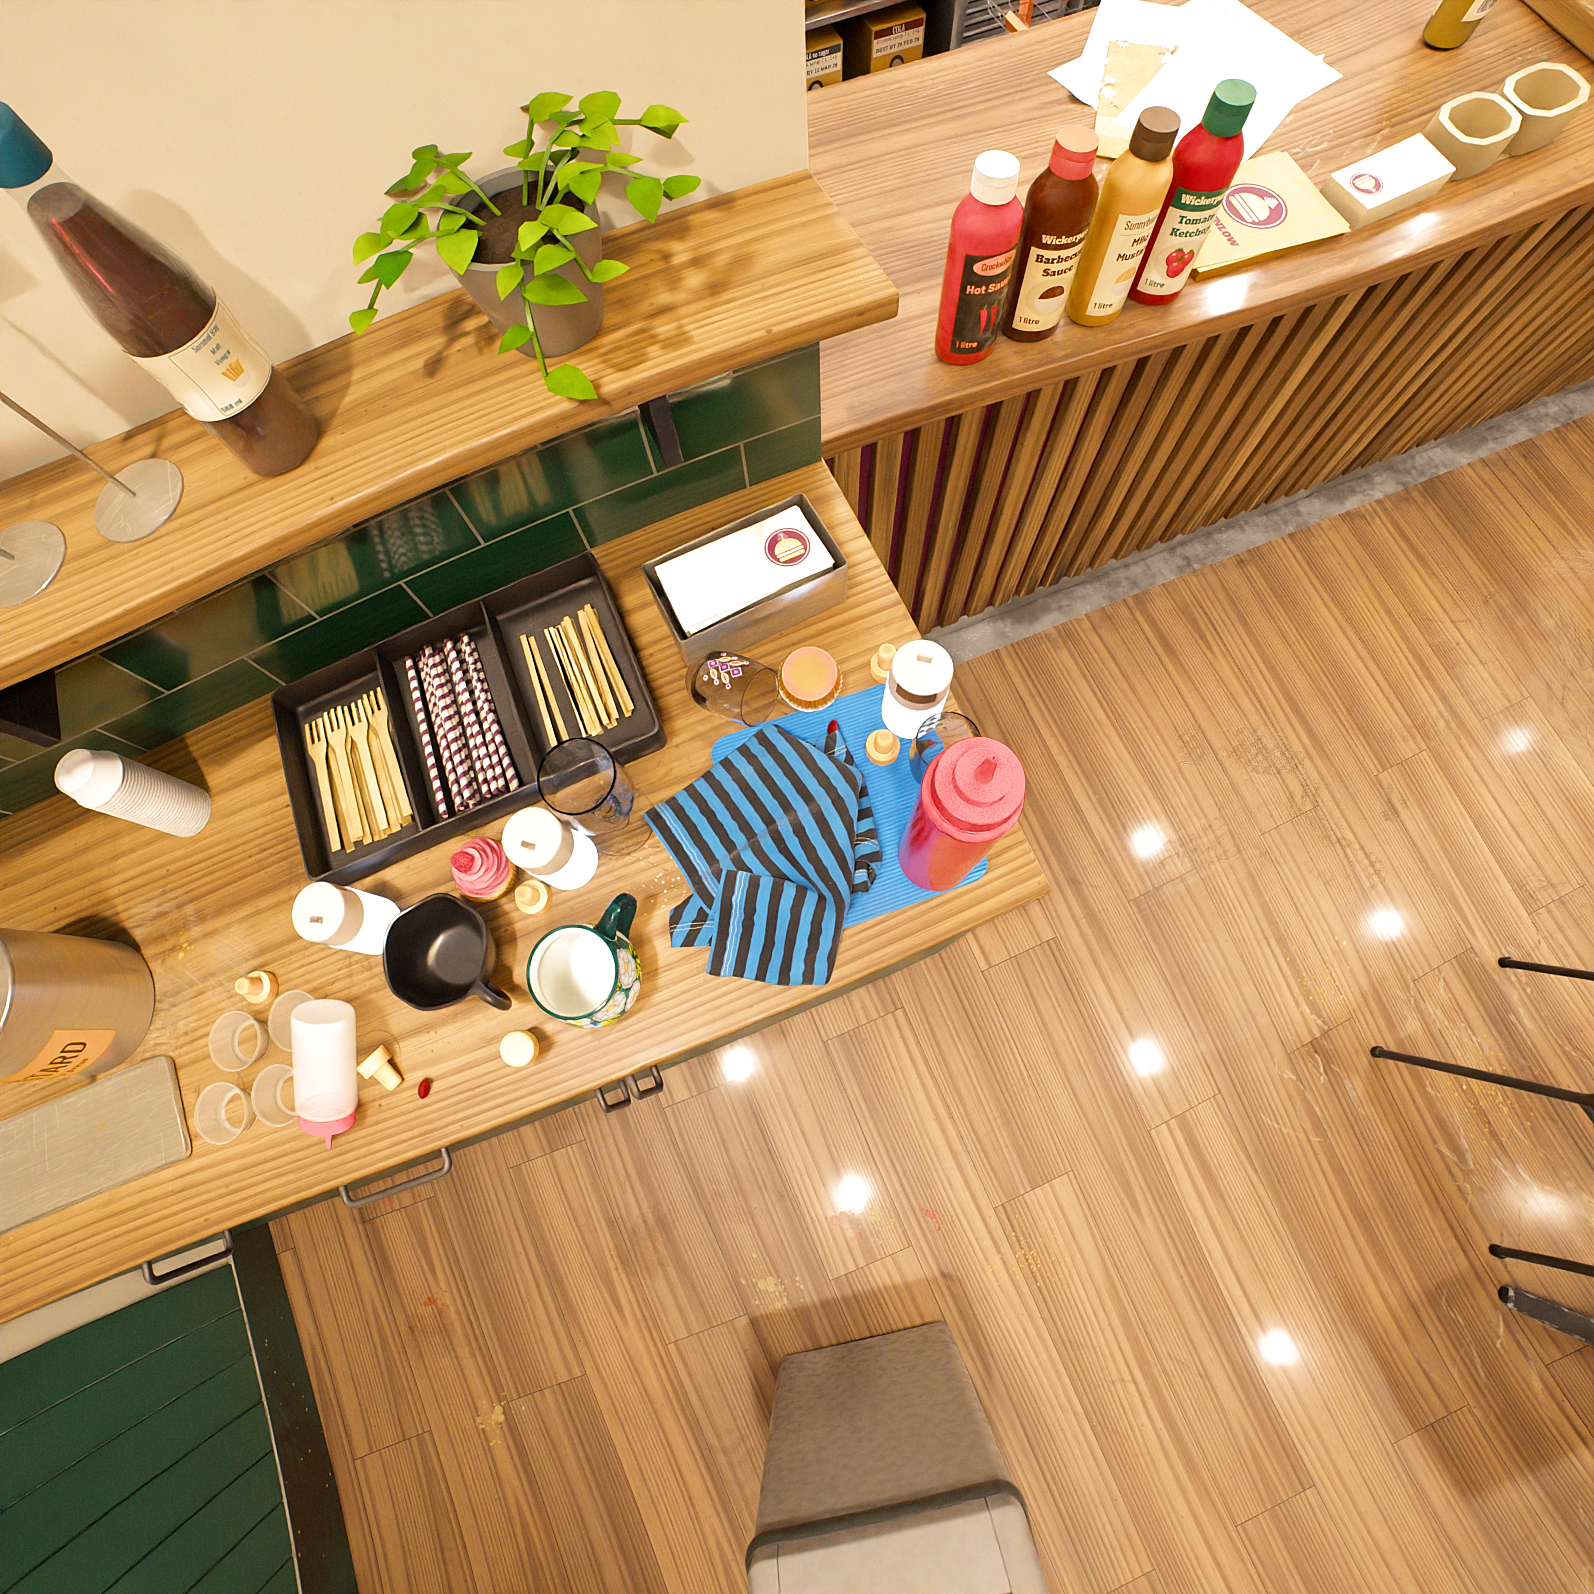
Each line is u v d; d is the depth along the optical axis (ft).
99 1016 2.337
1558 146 3.425
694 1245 5.029
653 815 2.645
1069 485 4.458
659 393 1.782
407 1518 4.592
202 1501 3.868
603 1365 4.827
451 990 2.518
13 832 2.782
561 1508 4.583
